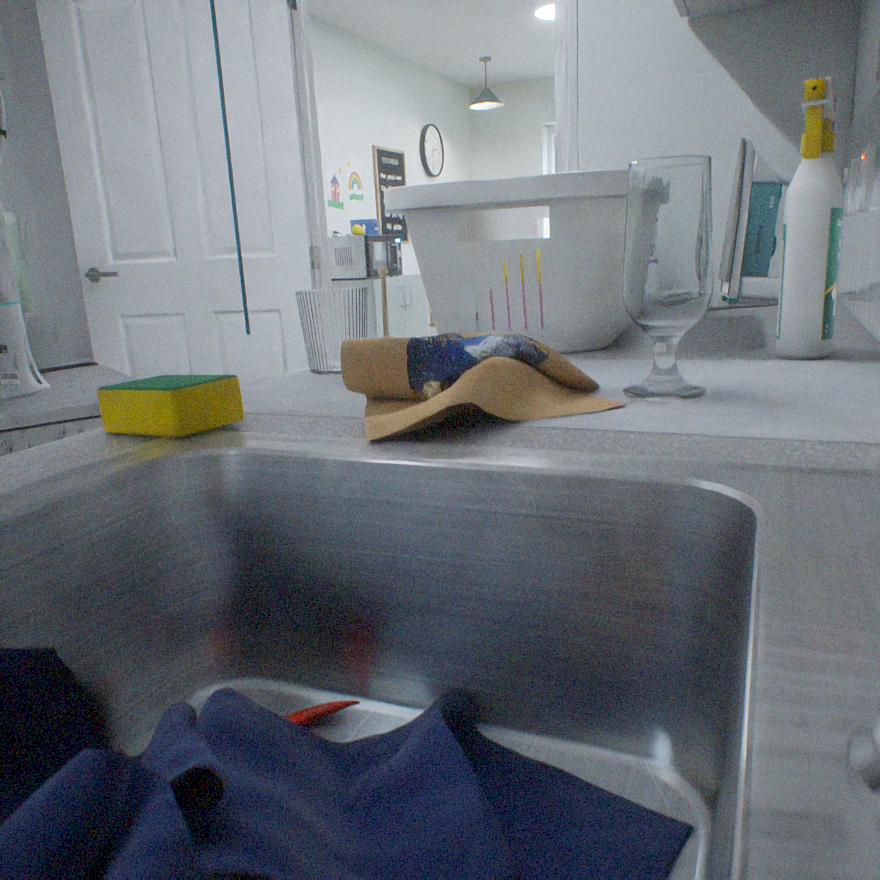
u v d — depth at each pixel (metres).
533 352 0.615
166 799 0.280
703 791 0.414
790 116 1.504
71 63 2.496
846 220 1.352
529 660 0.465
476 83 7.001
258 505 0.527
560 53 2.116
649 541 0.423
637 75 1.594
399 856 0.366
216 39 0.517
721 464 0.425
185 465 0.521
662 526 0.418
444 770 0.396
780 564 0.297
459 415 0.597
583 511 0.435
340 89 5.093
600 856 0.375
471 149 7.297
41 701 0.393
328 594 0.517
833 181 0.732
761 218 1.368
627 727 0.448
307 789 0.403
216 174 2.522
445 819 0.372
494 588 0.466
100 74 2.494
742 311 1.285
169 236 2.604
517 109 7.038
